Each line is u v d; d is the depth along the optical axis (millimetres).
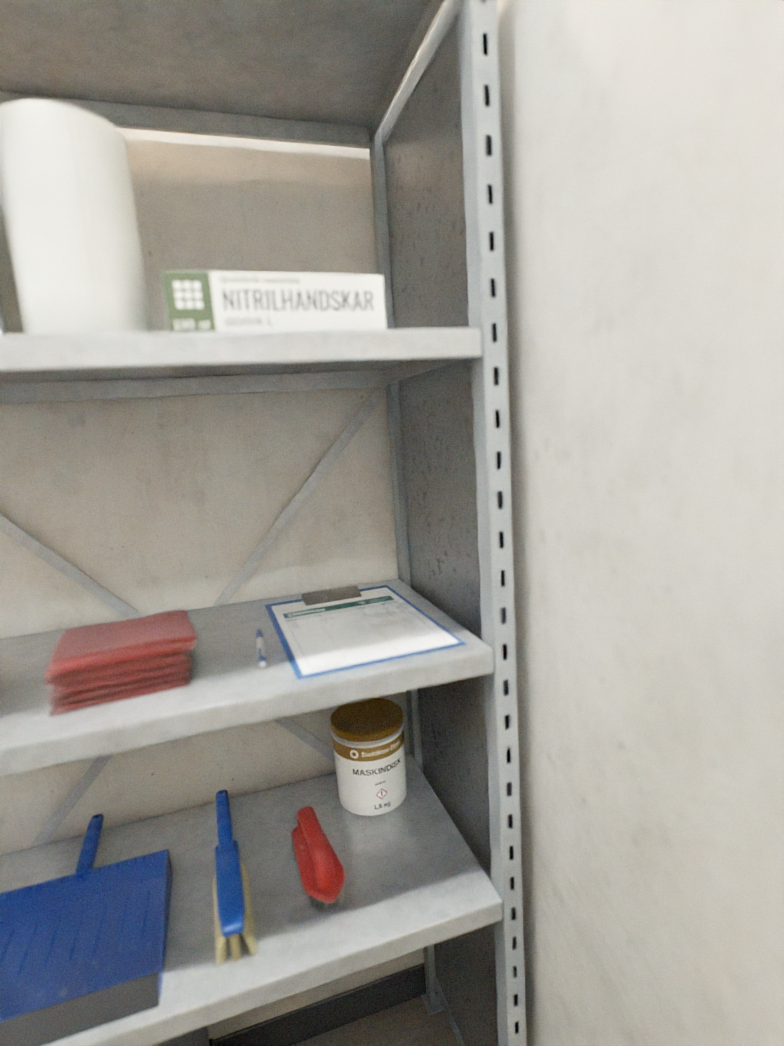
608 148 503
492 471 675
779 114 357
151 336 542
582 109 529
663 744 525
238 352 568
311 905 797
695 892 508
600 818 637
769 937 437
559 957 769
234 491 983
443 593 909
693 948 519
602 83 500
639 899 587
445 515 880
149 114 836
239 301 591
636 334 497
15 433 869
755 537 409
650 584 517
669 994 558
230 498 983
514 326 689
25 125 516
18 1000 682
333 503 1041
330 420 1016
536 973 844
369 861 871
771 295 376
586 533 600
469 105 613
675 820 522
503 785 751
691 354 443
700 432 444
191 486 960
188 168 886
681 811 513
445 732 998
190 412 941
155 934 762
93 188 544
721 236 406
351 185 965
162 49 717
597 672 610
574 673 653
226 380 925
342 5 664
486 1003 952
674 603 492
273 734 1073
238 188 912
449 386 791
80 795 965
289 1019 1171
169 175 880
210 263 916
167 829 975
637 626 541
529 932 850
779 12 349
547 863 770
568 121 550
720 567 441
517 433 713
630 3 460
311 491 1009
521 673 778
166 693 653
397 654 711
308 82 805
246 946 739
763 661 414
